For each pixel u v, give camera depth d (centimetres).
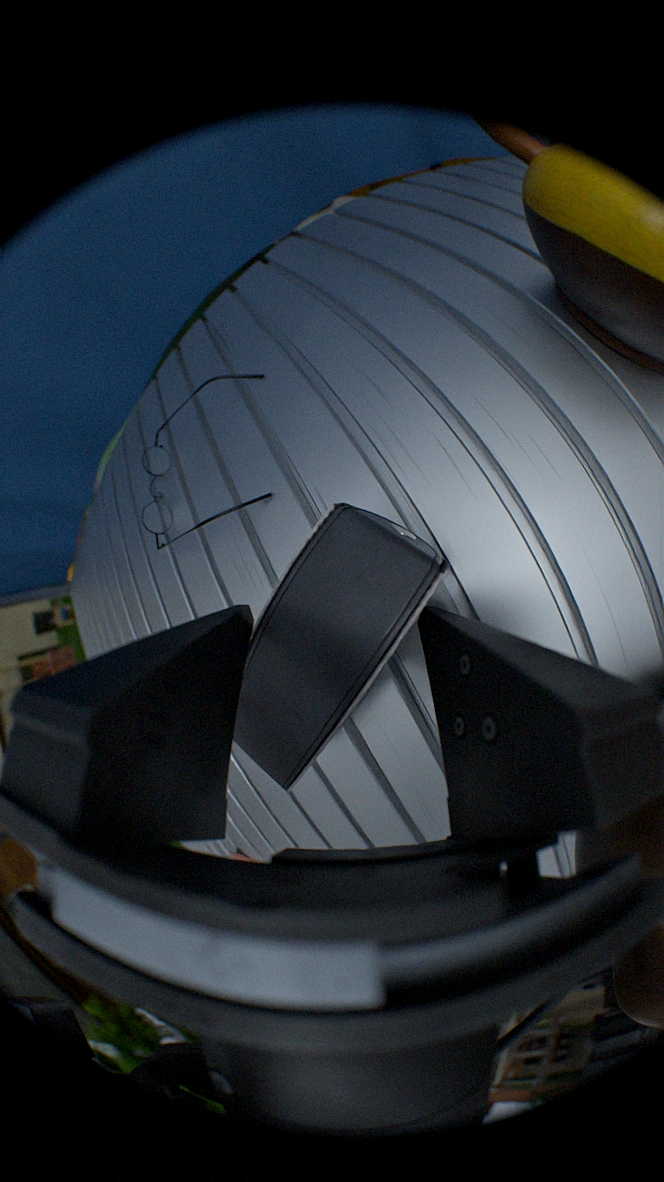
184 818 5.1
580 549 11.9
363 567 10.7
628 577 10.9
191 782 5.7
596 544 11.5
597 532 11.3
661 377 6.7
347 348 14.5
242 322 17.3
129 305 13.2
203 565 23.0
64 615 210.3
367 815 20.5
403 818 19.6
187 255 11.1
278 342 17.0
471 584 14.7
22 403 12.4
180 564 24.6
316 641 11.3
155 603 27.8
